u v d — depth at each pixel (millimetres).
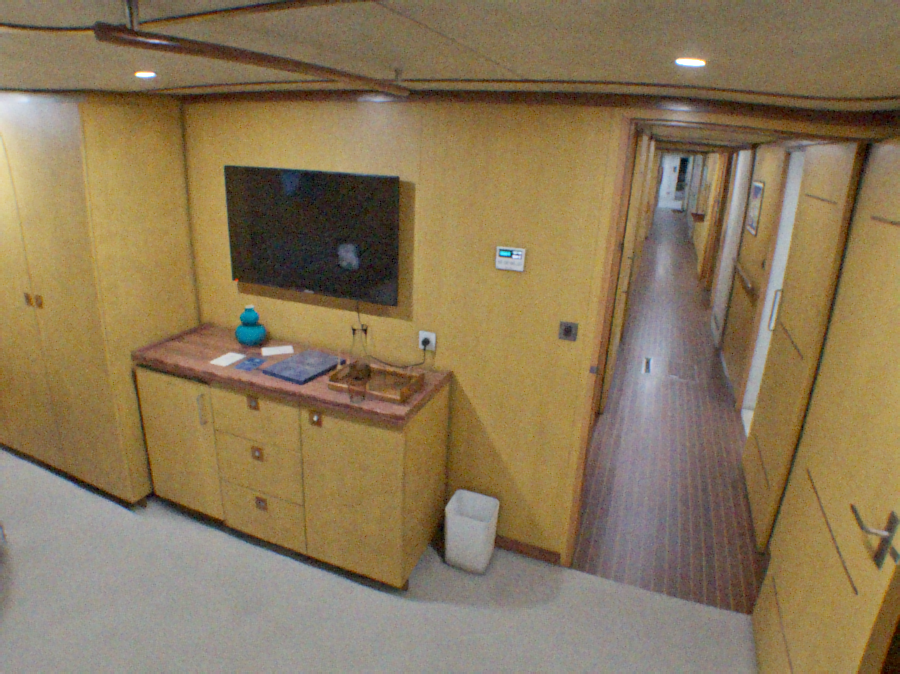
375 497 2309
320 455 2359
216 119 2693
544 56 1301
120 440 2719
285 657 2116
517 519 2700
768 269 4027
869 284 1660
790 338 2864
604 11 828
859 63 1022
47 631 2113
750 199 5161
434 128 2298
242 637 2188
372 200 2417
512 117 2168
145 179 2618
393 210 2393
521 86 1966
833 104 1598
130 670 1976
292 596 2420
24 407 3037
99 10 878
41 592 2292
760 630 2182
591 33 1002
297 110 2512
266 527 2623
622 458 3658
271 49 1333
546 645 2236
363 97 2369
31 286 2680
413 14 932
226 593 2407
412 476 2325
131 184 2545
